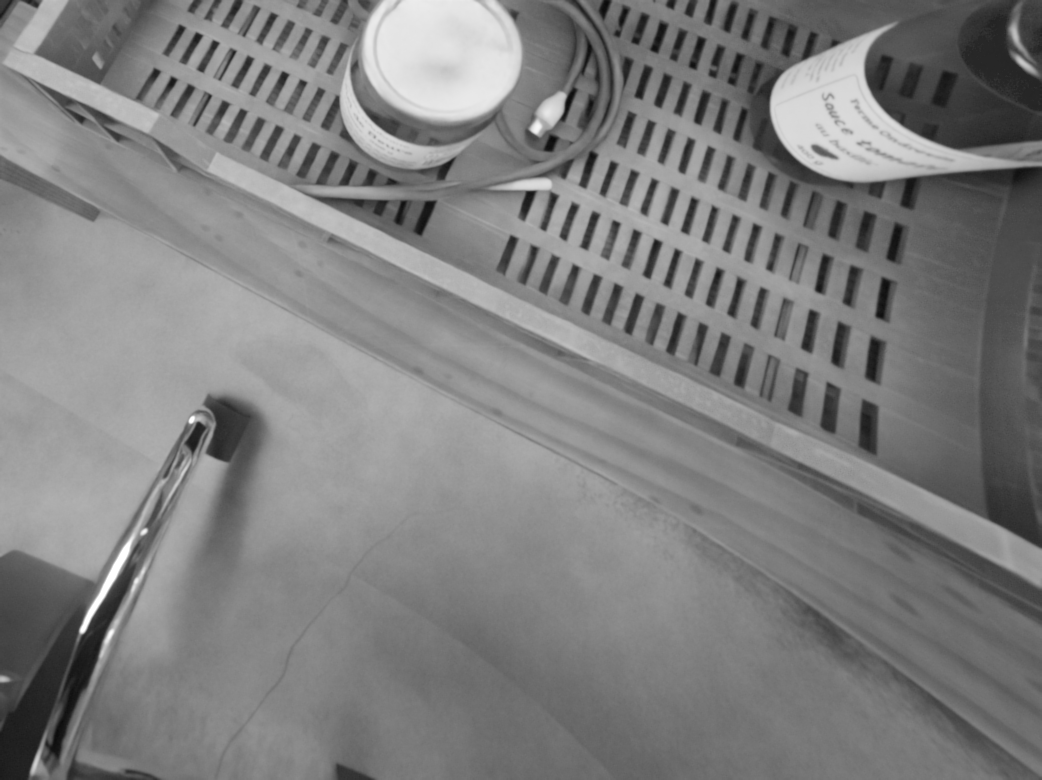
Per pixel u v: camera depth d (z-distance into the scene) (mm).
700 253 393
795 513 366
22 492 872
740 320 381
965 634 358
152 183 429
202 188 427
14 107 447
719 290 386
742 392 370
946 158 329
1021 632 360
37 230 975
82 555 848
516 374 389
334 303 404
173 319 933
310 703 798
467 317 391
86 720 685
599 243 396
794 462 330
